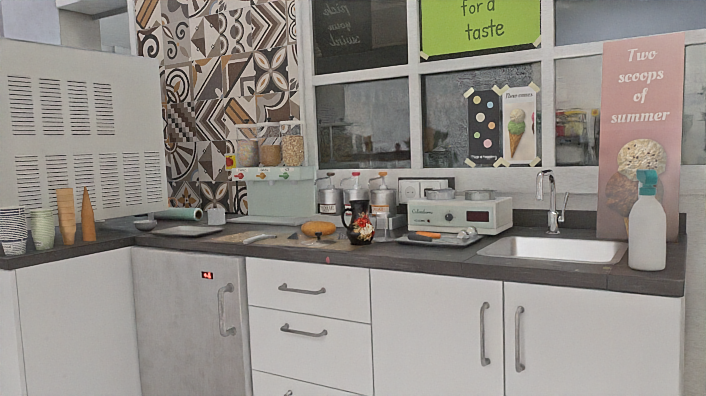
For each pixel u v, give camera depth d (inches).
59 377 80.20
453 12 90.24
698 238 75.13
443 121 207.41
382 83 219.10
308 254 72.43
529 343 58.55
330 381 72.77
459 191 91.75
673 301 51.18
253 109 111.85
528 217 84.80
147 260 87.90
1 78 80.04
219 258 79.53
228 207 118.06
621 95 72.42
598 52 78.91
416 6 92.58
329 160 411.40
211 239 83.87
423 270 64.00
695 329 76.36
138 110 99.84
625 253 63.05
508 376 60.10
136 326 91.21
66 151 88.50
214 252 81.41
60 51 87.41
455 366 63.24
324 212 94.63
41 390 78.01
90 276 84.09
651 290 51.90
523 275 58.02
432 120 209.65
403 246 72.50
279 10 106.12
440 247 70.84
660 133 69.54
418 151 94.85
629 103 71.80
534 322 58.06
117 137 96.29
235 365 79.95
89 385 84.23
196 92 119.68
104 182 94.30
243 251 78.37
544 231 80.26
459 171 91.41
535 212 84.18
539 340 57.97
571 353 56.40
